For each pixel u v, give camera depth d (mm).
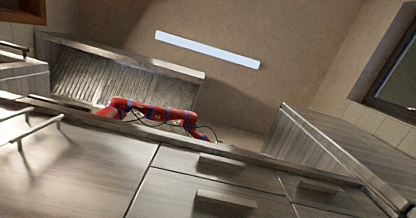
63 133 566
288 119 1502
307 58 2221
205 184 536
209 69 2269
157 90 1965
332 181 751
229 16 2045
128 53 1817
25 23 1471
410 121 1441
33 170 421
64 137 551
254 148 2174
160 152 615
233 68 2265
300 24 2078
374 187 738
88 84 1853
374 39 1751
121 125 654
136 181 476
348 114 1816
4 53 973
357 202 673
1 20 1300
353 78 1872
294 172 733
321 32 2110
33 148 480
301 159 1215
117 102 933
